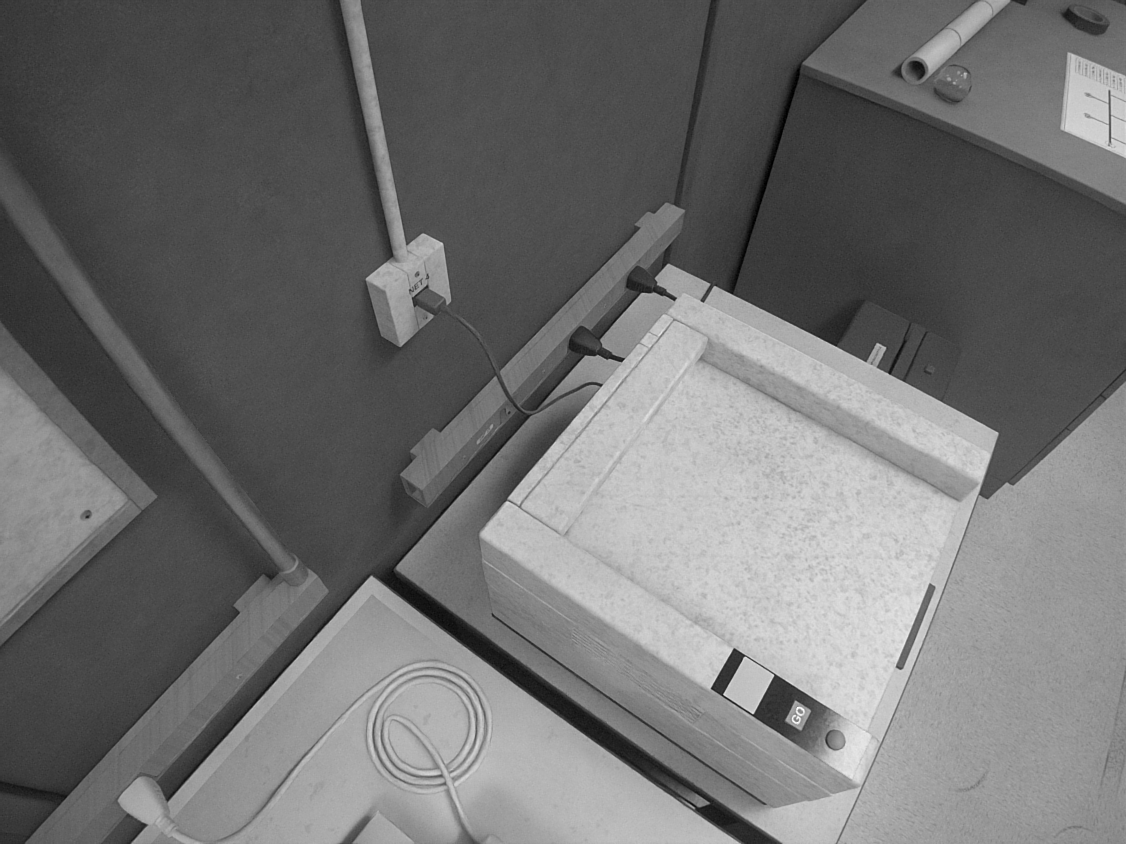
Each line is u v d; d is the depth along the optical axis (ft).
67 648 1.482
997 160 3.728
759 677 1.763
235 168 1.263
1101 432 6.010
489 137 1.903
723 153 3.790
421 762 2.220
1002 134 3.684
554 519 2.021
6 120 0.871
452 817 2.127
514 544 1.974
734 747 1.971
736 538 2.139
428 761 2.223
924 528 2.165
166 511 1.566
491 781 2.193
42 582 1.279
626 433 2.197
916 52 3.902
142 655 1.734
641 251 3.065
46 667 1.448
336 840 2.073
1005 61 4.255
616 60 2.264
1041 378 4.505
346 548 2.426
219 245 1.326
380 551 2.675
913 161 4.062
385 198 1.624
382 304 1.808
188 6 1.012
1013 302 4.271
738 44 3.129
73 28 0.882
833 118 4.192
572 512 2.038
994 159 3.735
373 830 1.985
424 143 1.688
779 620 1.989
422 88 1.577
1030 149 3.613
